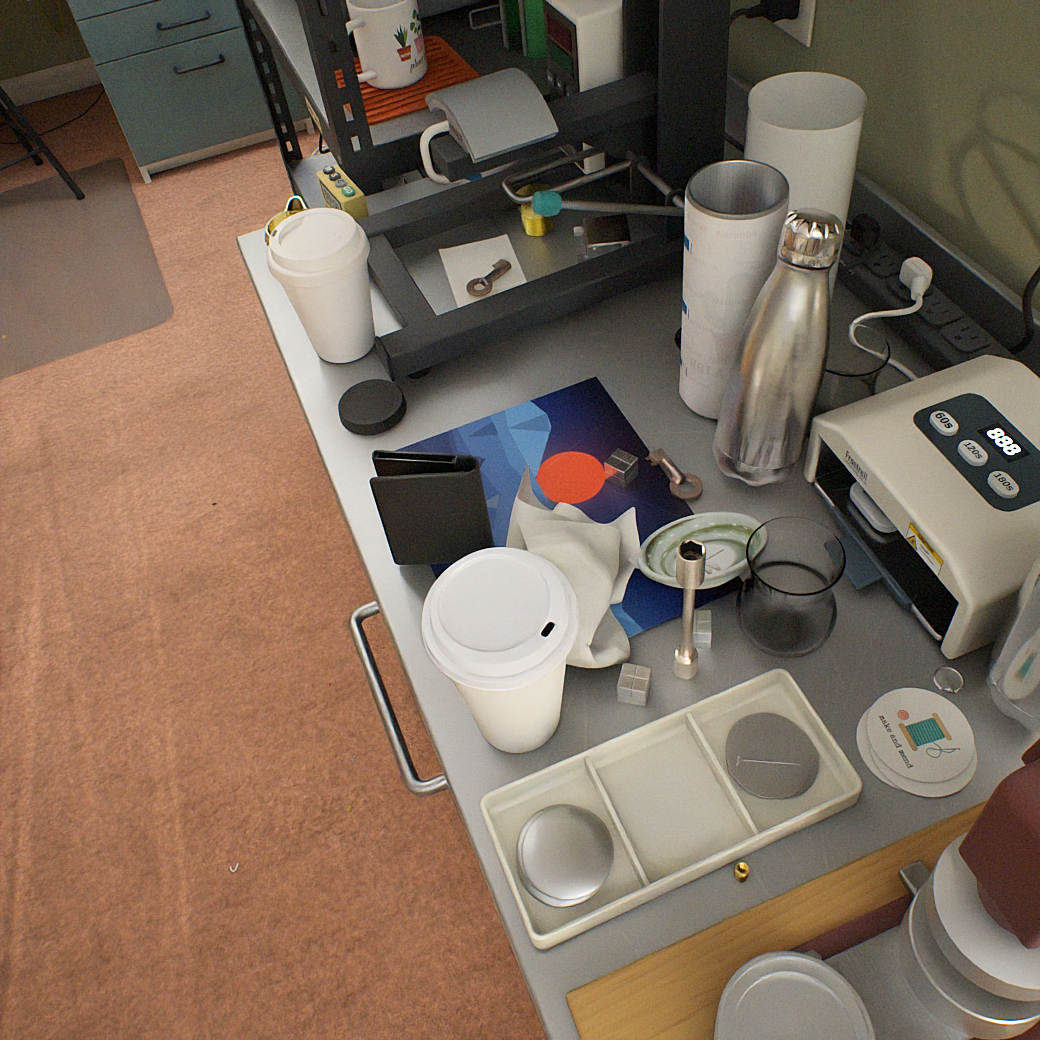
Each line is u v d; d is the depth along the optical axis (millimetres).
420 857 1520
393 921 1461
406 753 777
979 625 652
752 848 600
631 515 751
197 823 1587
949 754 636
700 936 566
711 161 990
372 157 1128
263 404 2224
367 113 1165
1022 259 863
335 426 887
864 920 556
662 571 730
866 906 568
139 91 2697
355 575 1886
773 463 759
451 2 1288
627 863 607
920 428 706
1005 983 445
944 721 650
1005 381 730
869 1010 516
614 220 1006
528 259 1025
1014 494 656
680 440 840
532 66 1214
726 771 640
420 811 1568
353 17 1139
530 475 825
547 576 579
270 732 1683
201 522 2009
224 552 1952
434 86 1194
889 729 650
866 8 935
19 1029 1408
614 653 684
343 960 1431
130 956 1461
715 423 849
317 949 1444
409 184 1138
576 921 570
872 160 1007
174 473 2107
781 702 669
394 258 985
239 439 2157
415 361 897
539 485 817
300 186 1832
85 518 2044
